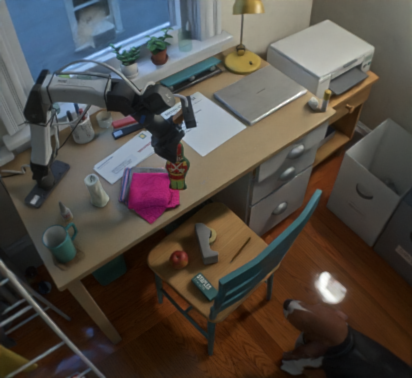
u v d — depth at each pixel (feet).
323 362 4.493
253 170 4.980
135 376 5.363
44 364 5.428
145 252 6.608
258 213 5.791
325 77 5.427
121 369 5.424
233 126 4.900
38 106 3.277
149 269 6.418
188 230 5.138
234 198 5.723
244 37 6.148
